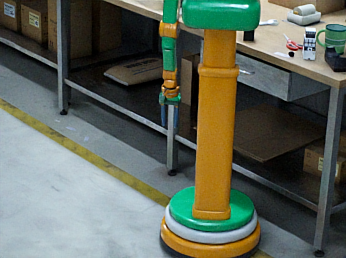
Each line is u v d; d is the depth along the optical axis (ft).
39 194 13.477
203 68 10.919
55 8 16.889
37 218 12.801
